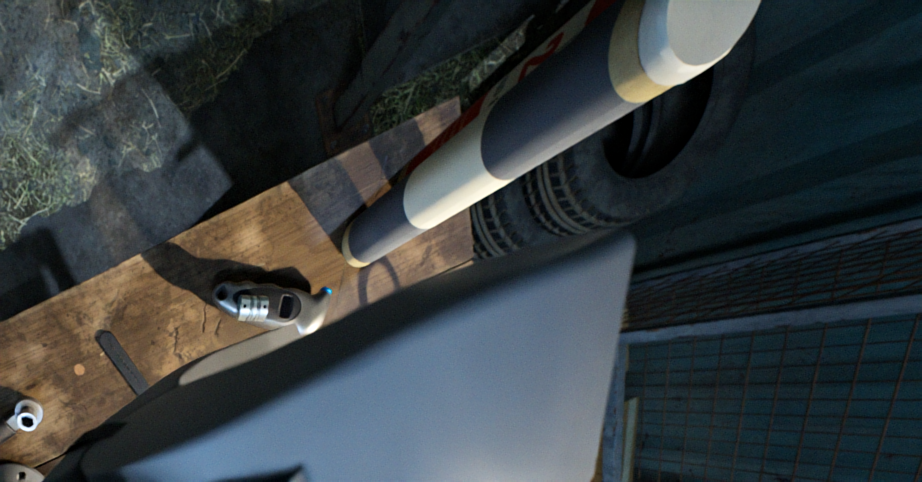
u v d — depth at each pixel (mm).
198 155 1033
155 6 930
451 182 245
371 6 971
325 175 351
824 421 906
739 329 635
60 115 975
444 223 376
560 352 50
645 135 882
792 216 828
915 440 810
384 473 51
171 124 1004
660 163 876
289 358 56
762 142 839
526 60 241
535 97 189
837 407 870
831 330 849
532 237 925
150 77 970
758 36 797
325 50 990
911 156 691
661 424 1137
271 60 984
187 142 1021
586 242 51
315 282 380
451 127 299
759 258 848
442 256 386
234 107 1007
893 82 688
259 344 116
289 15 963
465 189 242
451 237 381
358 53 999
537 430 54
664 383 1144
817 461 934
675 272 991
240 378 61
